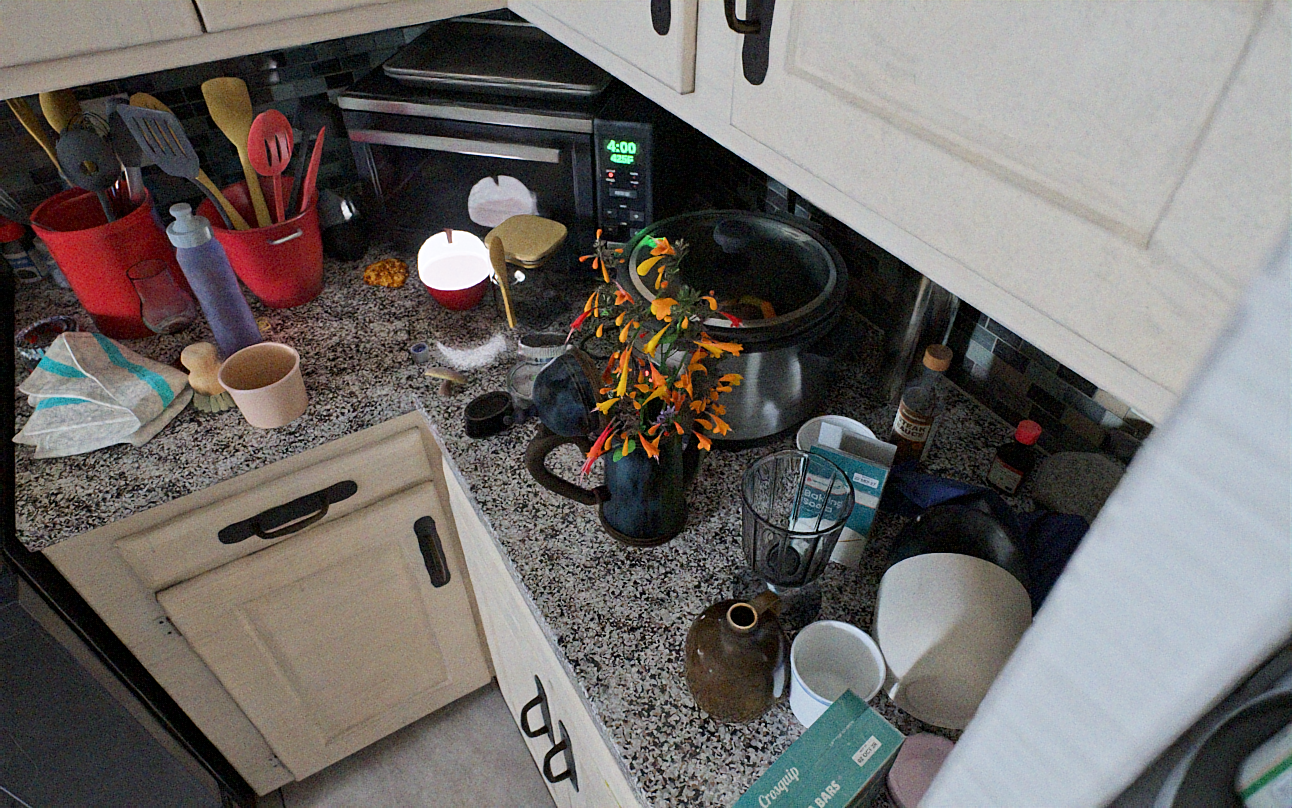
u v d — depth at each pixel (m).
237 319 1.059
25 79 0.894
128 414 0.989
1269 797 0.291
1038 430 0.845
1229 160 0.381
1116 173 0.432
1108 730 0.182
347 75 1.365
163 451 0.976
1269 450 0.129
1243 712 0.333
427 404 1.033
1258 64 0.357
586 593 0.817
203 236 0.979
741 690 0.657
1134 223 0.439
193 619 1.099
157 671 1.149
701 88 0.778
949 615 0.642
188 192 1.347
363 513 1.155
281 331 1.153
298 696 1.329
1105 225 0.449
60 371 1.050
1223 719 0.324
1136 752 0.177
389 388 1.057
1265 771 0.294
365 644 1.329
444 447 0.978
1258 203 0.377
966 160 0.514
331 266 1.280
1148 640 0.163
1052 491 0.817
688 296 0.700
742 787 0.673
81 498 0.922
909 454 0.908
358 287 1.234
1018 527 0.809
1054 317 0.498
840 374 1.066
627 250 0.949
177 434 0.998
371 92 1.117
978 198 0.516
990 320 0.957
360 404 1.034
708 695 0.675
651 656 0.763
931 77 0.515
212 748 1.359
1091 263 0.463
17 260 1.213
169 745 1.162
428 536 1.236
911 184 0.561
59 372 1.049
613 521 0.858
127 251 1.062
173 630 1.116
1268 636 0.140
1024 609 0.669
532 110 1.068
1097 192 0.449
